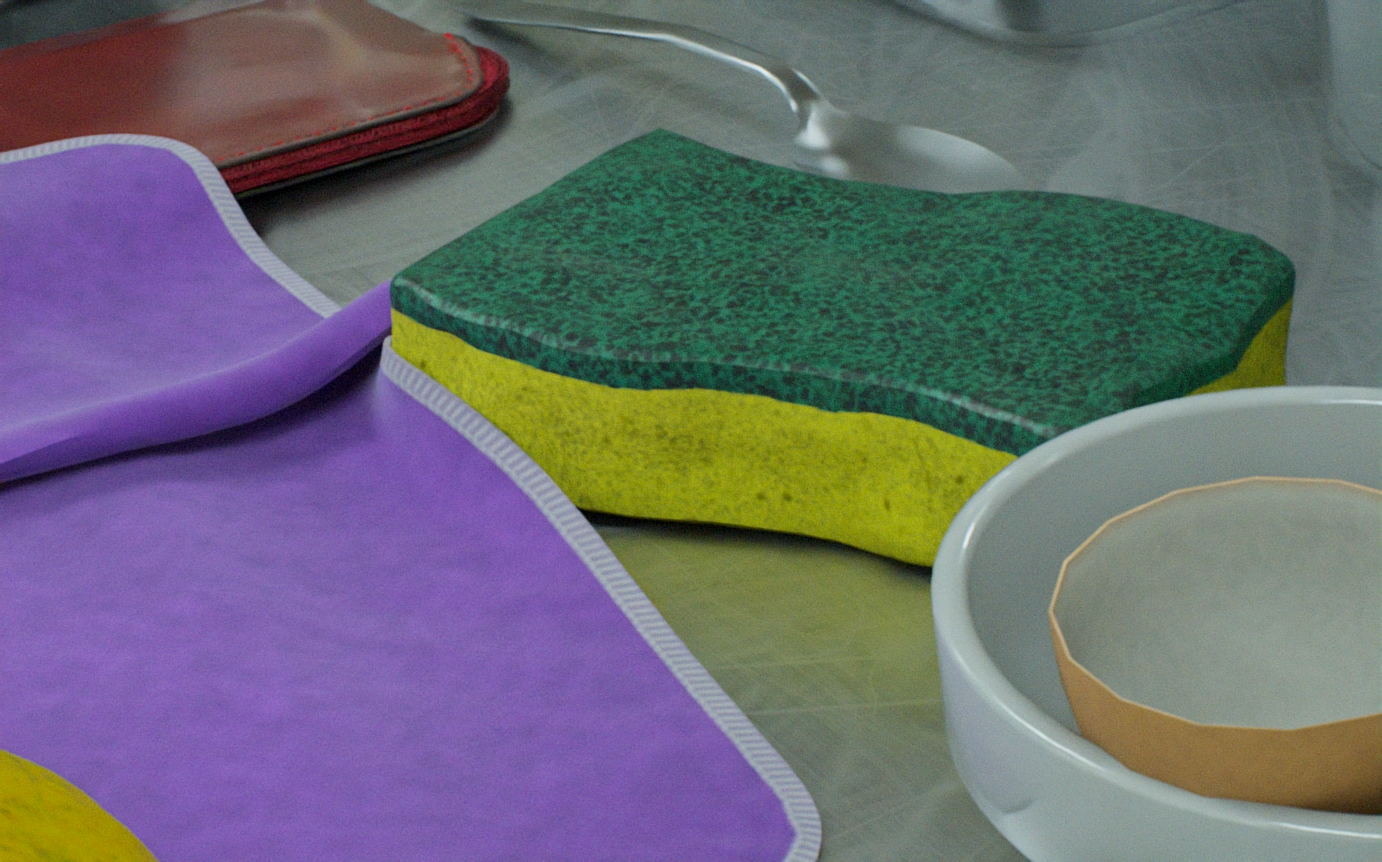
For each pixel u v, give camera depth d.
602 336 0.403
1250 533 0.316
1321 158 0.499
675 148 0.457
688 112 0.537
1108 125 0.518
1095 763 0.294
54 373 0.454
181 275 0.488
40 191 0.498
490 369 0.413
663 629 0.383
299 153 0.517
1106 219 0.422
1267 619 0.318
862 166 0.502
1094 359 0.385
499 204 0.508
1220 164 0.500
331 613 0.392
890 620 0.384
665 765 0.358
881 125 0.507
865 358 0.391
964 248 0.418
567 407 0.406
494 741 0.365
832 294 0.408
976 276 0.411
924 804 0.348
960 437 0.381
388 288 0.438
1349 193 0.486
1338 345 0.440
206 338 0.469
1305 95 0.523
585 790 0.354
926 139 0.502
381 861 0.339
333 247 0.499
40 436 0.419
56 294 0.478
